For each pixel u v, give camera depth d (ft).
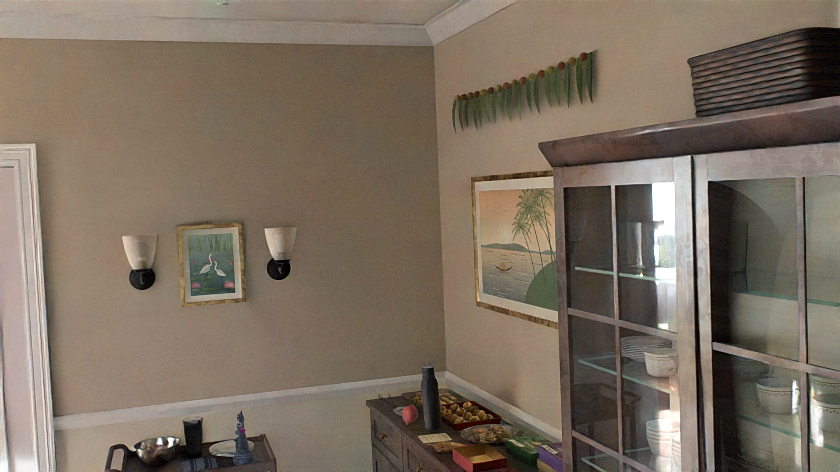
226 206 12.925
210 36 12.710
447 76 13.427
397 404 12.902
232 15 12.414
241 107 12.950
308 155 13.318
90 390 12.367
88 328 12.330
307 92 13.280
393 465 12.159
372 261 13.724
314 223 13.386
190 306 12.797
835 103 4.402
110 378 12.453
